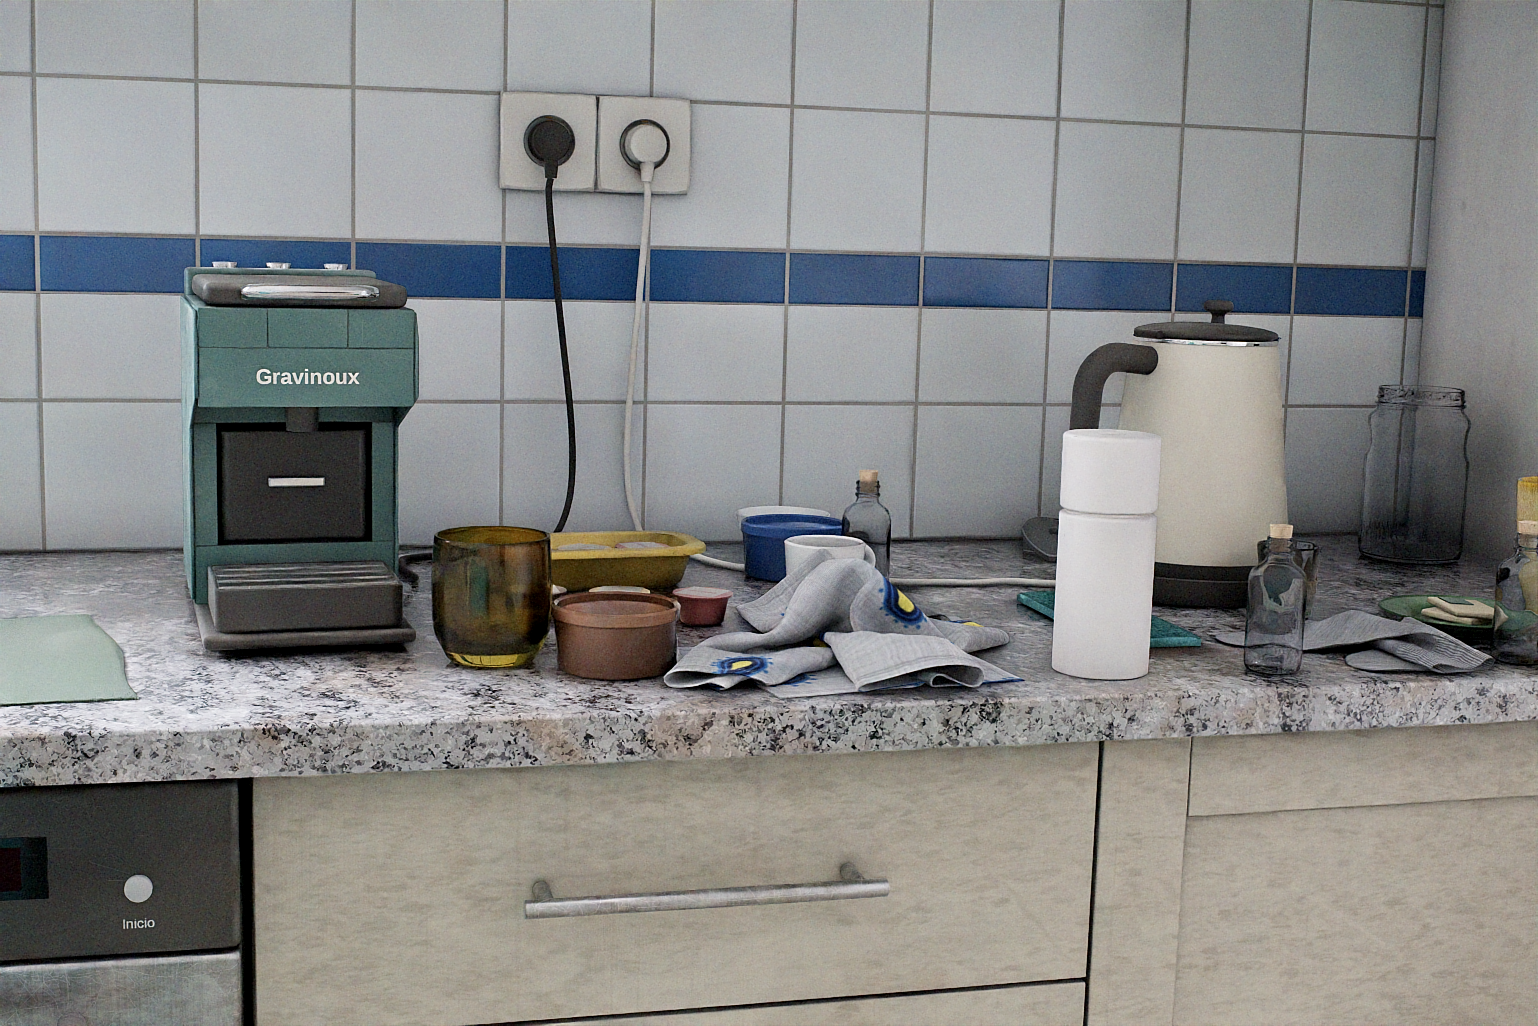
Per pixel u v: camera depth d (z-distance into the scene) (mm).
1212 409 1554
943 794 1273
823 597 1311
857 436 1826
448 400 1722
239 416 1363
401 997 1198
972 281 1833
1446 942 1403
